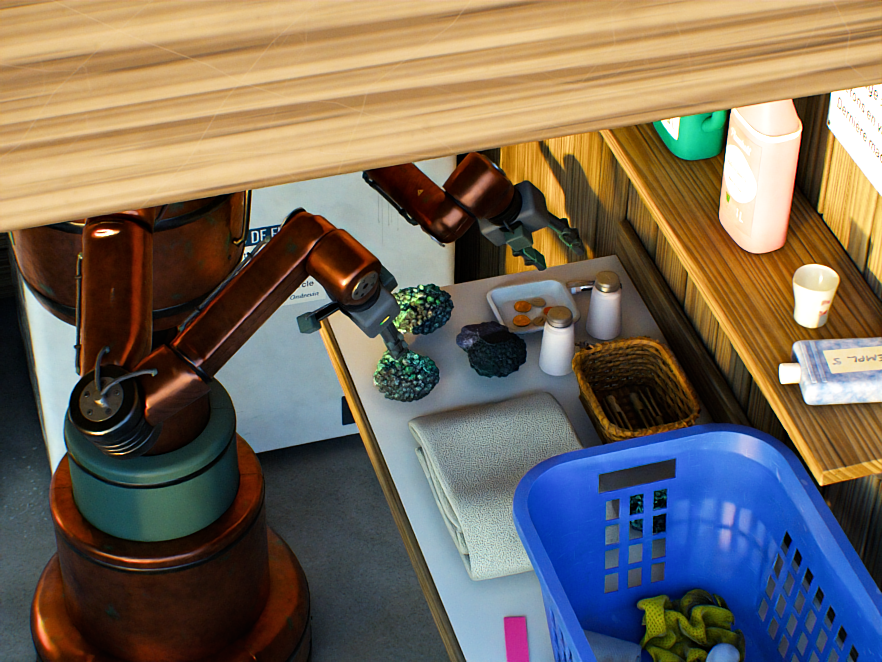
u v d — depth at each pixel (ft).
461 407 10.311
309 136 1.533
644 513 9.013
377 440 10.127
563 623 8.051
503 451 9.810
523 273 11.130
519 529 8.453
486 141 1.585
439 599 9.327
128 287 9.046
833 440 7.645
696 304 10.352
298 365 13.722
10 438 14.383
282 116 1.515
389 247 13.315
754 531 9.032
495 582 9.410
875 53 1.644
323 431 14.168
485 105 1.563
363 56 1.502
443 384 10.441
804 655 8.702
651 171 8.932
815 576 8.570
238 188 1.545
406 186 10.075
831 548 8.426
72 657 12.031
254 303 8.856
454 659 9.091
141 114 1.477
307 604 12.527
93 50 1.433
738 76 1.617
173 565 11.460
